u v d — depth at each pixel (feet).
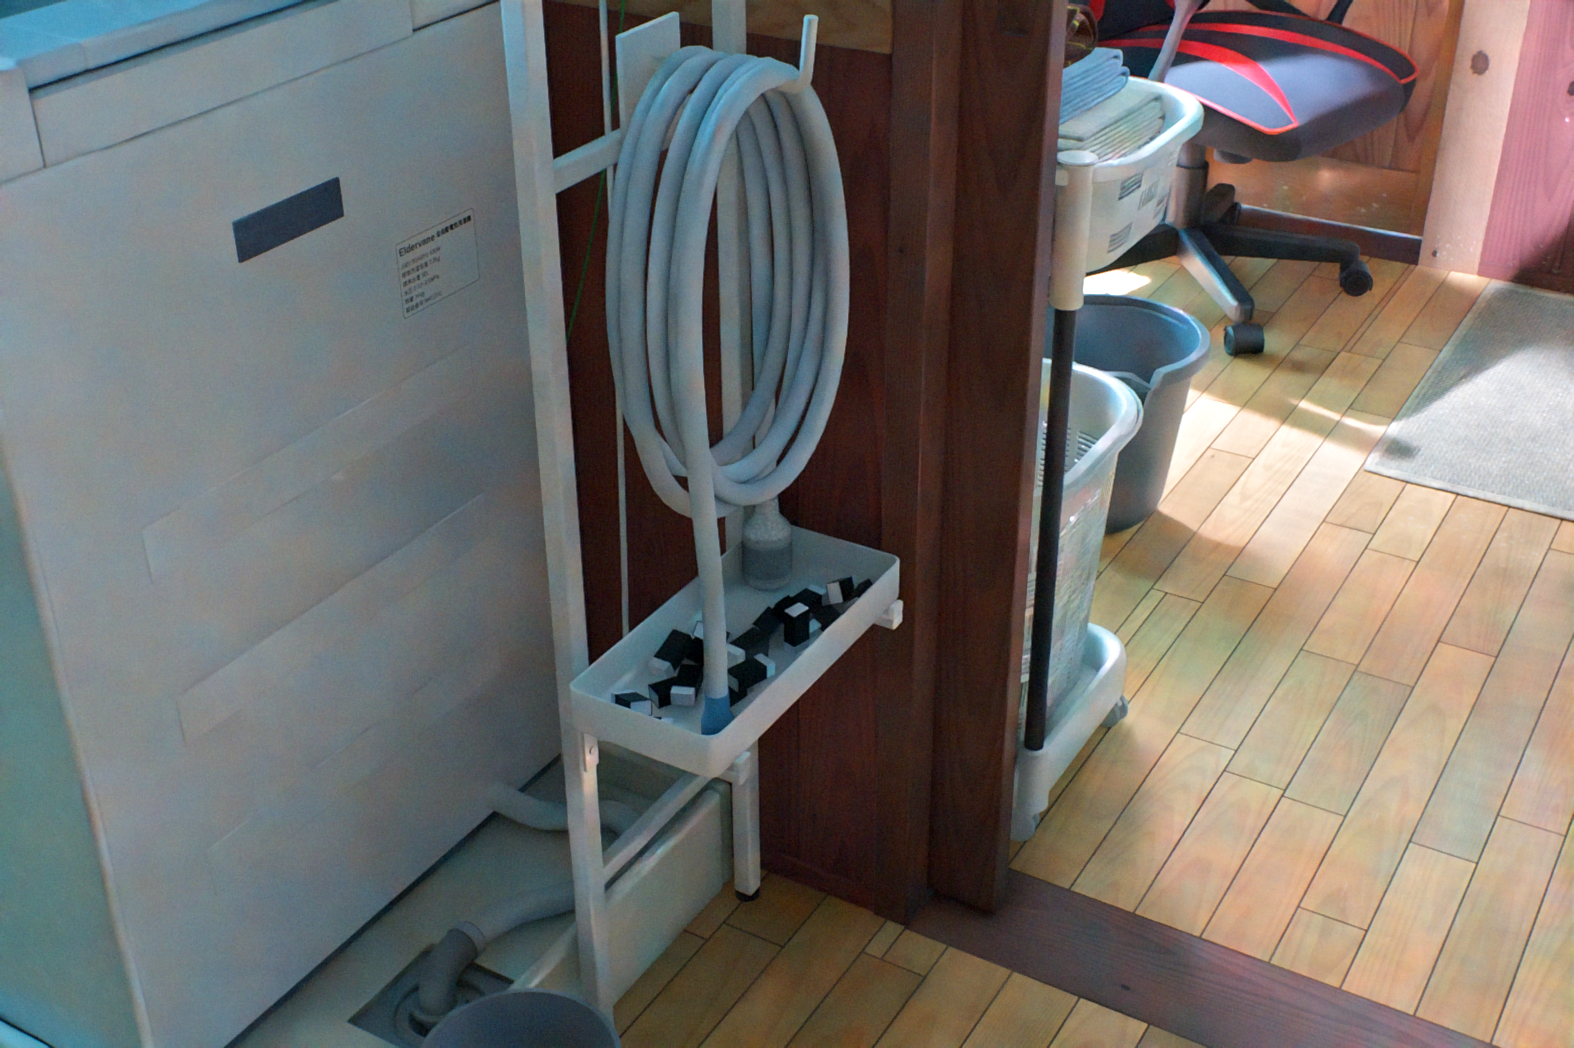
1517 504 9.199
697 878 6.602
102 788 4.920
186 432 4.857
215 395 4.912
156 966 5.273
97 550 4.698
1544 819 7.150
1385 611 8.405
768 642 5.587
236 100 4.730
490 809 6.549
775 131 5.082
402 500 5.694
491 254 5.767
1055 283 5.887
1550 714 7.731
